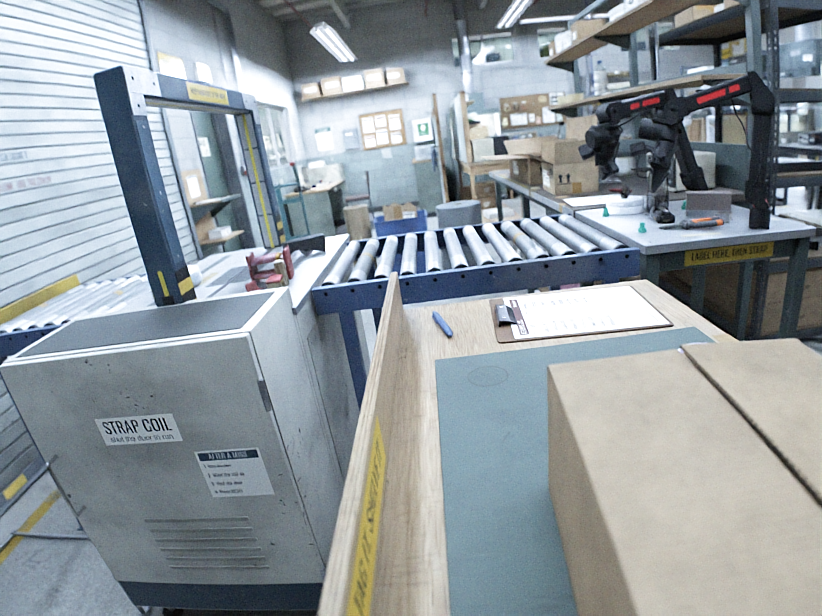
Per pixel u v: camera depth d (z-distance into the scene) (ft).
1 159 6.553
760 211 3.936
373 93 27.213
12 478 6.177
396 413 2.136
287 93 25.604
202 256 13.487
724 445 0.884
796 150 11.420
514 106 27.084
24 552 5.048
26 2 6.894
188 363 2.844
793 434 0.847
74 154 8.408
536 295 3.287
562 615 1.087
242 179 17.945
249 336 2.809
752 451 0.847
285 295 3.563
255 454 3.093
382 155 28.581
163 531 3.413
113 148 3.219
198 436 3.053
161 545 3.487
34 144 7.318
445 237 5.559
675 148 4.175
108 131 3.172
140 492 3.273
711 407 1.009
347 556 1.039
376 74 25.821
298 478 3.303
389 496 1.625
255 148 5.875
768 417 0.914
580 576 1.034
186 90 3.989
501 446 1.786
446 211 13.495
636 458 0.912
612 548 0.744
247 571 3.557
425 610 1.176
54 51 7.757
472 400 2.130
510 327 2.839
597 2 9.538
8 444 6.227
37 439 3.130
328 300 4.204
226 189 17.513
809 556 0.598
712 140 15.524
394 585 1.267
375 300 4.196
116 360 2.850
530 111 27.337
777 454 1.336
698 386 1.097
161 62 12.293
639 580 0.653
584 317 2.810
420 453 1.834
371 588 1.197
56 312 4.873
